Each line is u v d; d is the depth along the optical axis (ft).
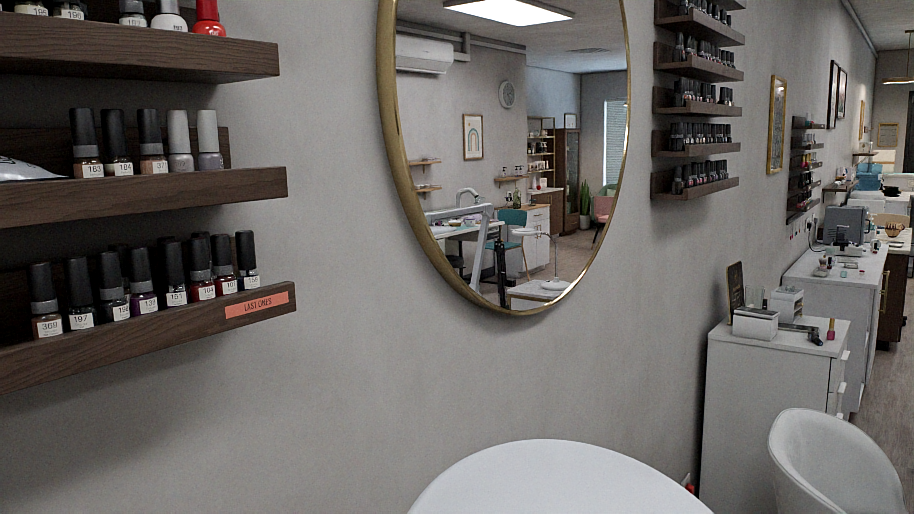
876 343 15.079
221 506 2.266
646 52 5.205
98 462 1.895
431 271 3.140
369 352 2.830
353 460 2.805
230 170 1.813
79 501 1.857
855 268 11.903
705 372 7.666
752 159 8.770
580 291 4.559
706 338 7.557
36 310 1.504
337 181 2.587
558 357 4.365
